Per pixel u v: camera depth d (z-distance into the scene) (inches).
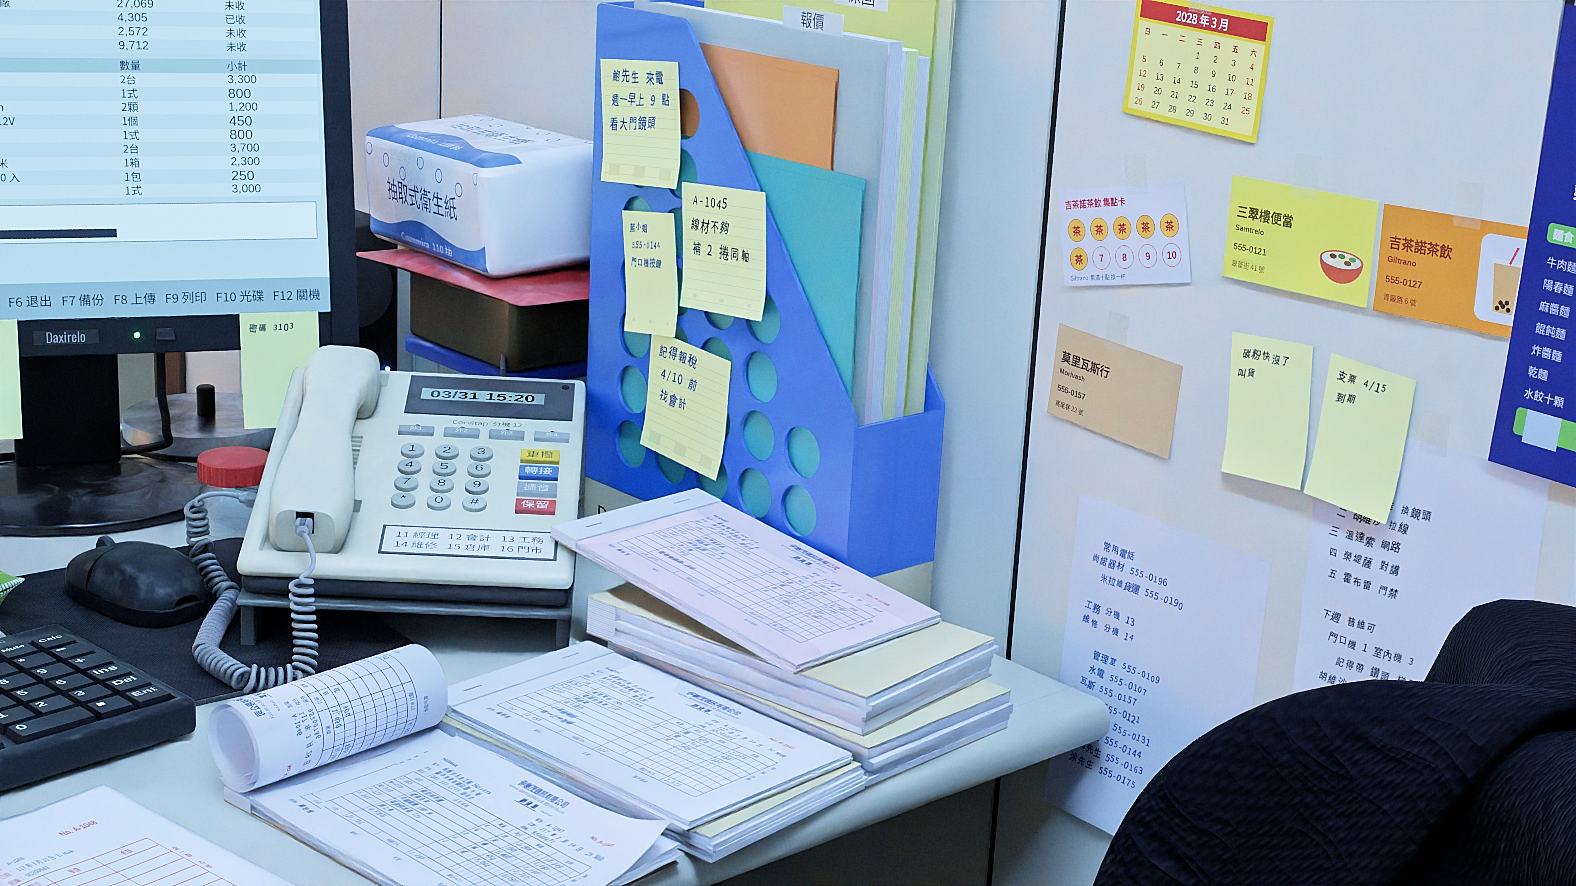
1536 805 26.91
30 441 62.03
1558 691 27.98
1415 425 45.47
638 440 58.59
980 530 54.81
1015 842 55.62
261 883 41.98
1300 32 45.98
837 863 60.67
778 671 48.57
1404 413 45.52
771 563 52.52
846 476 52.76
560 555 52.53
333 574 51.53
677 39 54.70
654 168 55.95
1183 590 50.48
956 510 55.30
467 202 59.45
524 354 60.64
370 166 63.73
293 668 51.18
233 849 43.22
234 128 59.54
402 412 57.35
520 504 53.99
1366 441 46.28
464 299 61.54
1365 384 46.09
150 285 59.15
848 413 52.37
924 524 54.77
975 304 53.75
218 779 46.02
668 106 55.31
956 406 54.74
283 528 51.51
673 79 55.01
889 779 47.73
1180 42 48.18
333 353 57.23
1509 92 42.82
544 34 64.31
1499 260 43.50
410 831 43.64
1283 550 48.33
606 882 42.04
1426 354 45.03
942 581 56.05
